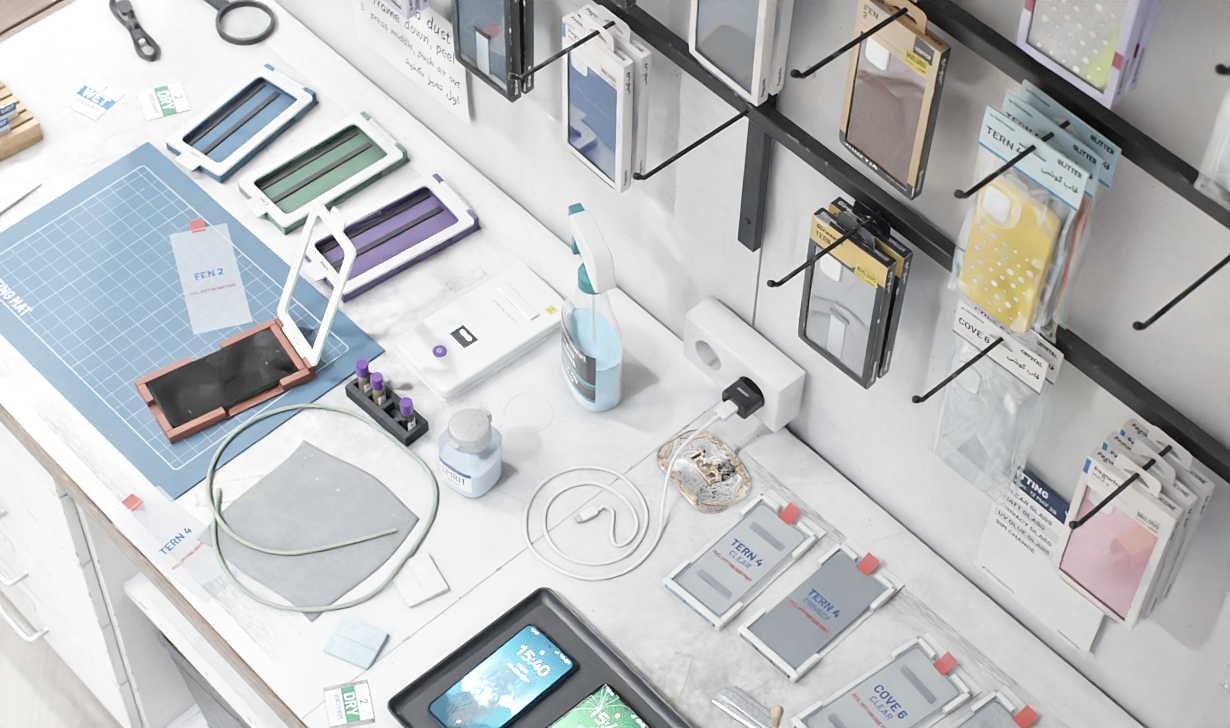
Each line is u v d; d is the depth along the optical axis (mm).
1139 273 1885
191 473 2422
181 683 3051
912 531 2409
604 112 2260
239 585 2334
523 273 2577
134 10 2861
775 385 2364
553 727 2230
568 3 2346
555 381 2509
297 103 2740
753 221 2265
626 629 2315
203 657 2735
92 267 2596
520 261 2615
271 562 2357
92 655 2980
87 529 2675
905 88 1896
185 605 2325
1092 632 2229
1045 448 2133
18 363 2513
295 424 2468
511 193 2689
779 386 2363
